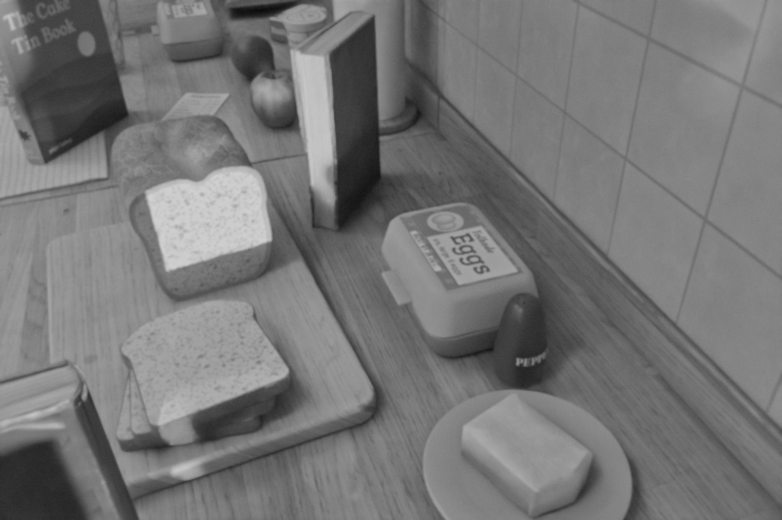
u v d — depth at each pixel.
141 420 0.506
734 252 0.488
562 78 0.655
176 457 0.512
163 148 0.657
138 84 1.146
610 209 0.624
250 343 0.549
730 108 0.465
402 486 0.510
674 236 0.547
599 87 0.602
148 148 0.645
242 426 0.522
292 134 0.984
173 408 0.496
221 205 0.624
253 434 0.528
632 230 0.599
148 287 0.676
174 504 0.502
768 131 0.439
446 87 0.936
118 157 0.642
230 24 1.390
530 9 0.685
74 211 0.829
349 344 0.607
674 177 0.533
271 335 0.617
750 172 0.460
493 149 0.825
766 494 0.498
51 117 0.914
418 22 0.988
